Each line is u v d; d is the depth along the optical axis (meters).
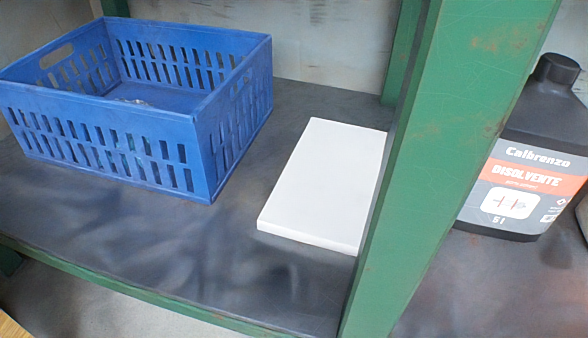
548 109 0.375
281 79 0.851
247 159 0.609
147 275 0.424
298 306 0.408
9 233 0.449
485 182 0.434
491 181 0.431
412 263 0.235
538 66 0.382
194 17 0.833
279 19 0.787
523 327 0.397
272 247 0.470
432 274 0.452
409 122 0.163
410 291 0.259
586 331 0.390
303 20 0.775
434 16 0.130
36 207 0.491
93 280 0.446
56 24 0.782
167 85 0.764
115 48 0.729
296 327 0.388
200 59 0.697
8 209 0.482
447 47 0.136
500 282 0.446
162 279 0.422
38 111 0.479
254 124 0.638
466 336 0.388
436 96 0.151
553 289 0.439
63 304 0.607
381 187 0.200
